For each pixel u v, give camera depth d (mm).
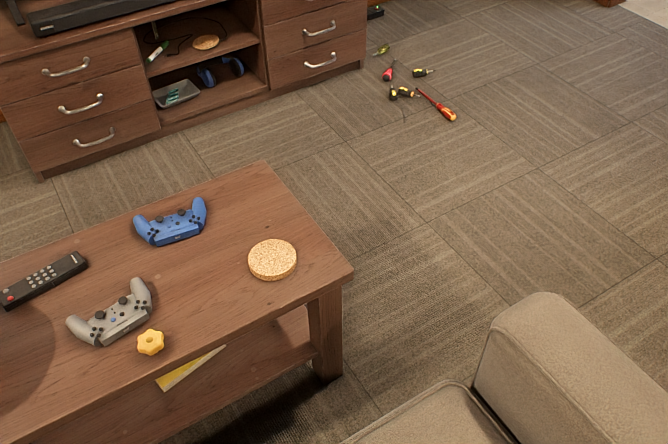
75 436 1279
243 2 2170
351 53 2420
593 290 1699
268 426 1432
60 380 1031
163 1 1876
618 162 2084
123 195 2007
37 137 1923
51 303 1146
